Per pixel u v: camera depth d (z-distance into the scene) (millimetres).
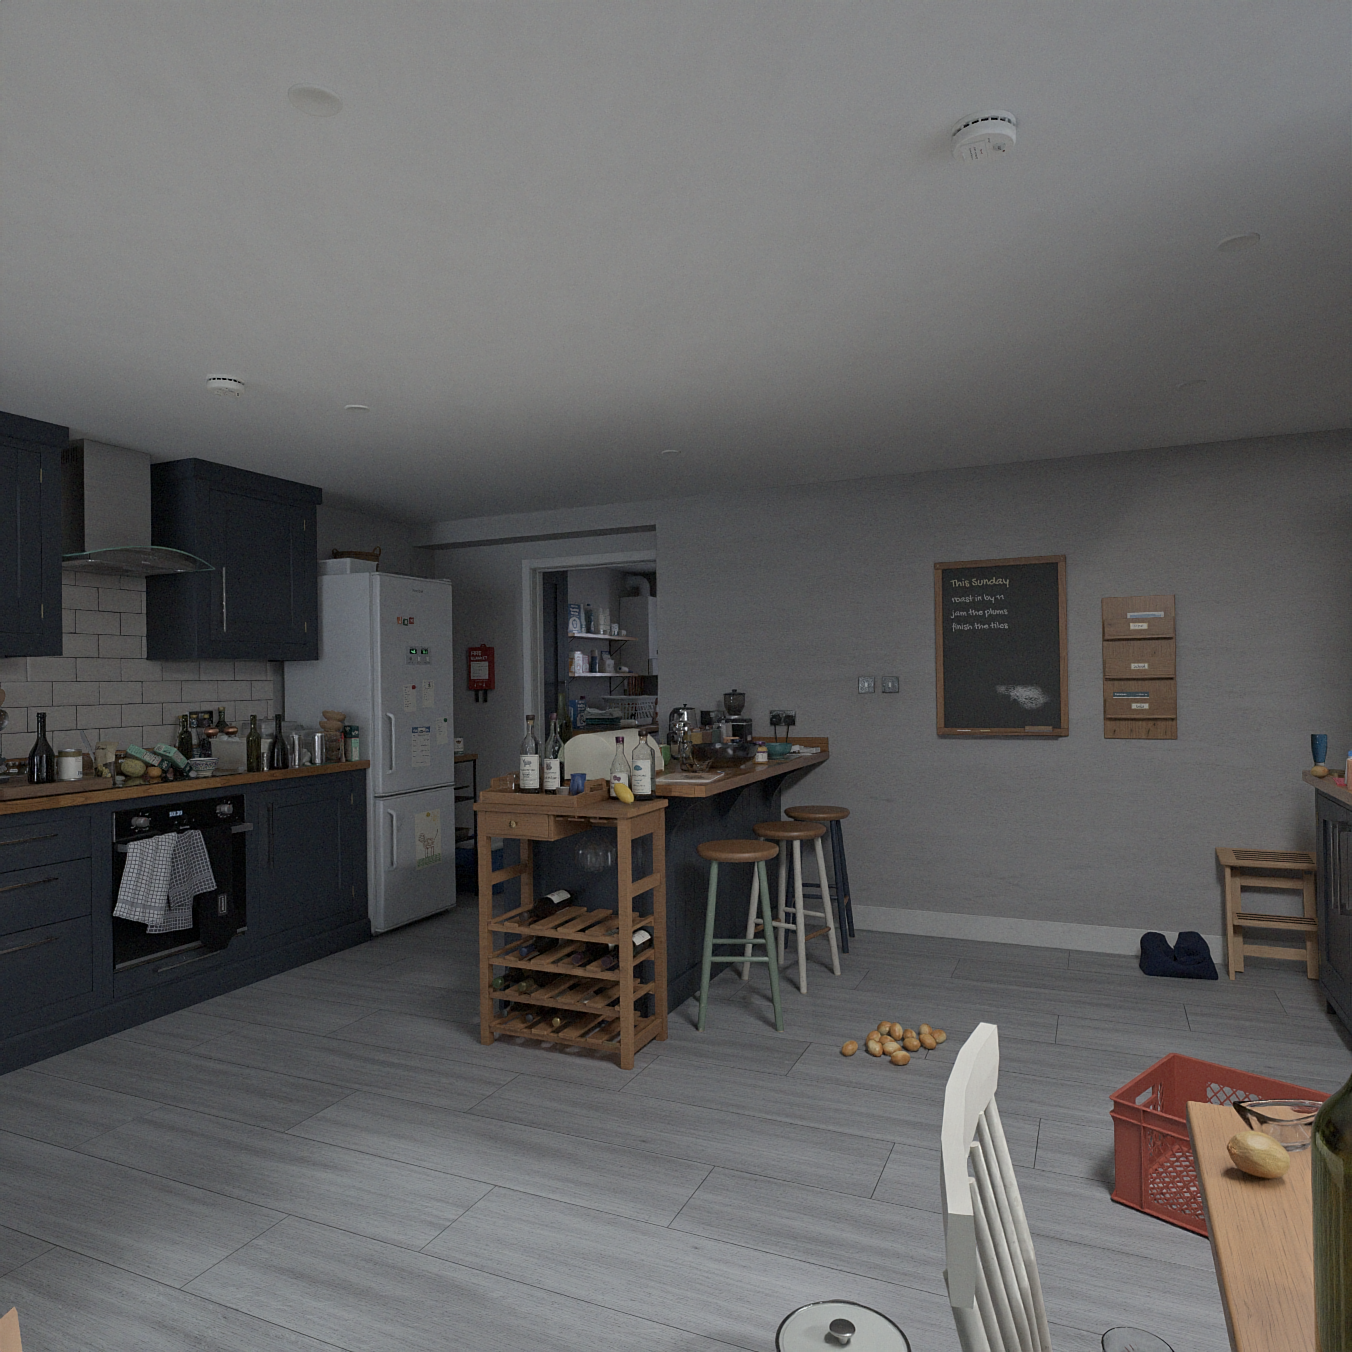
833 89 1638
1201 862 4196
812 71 1589
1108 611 4338
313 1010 3729
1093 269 2382
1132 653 4297
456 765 6133
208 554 4260
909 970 4125
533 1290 1989
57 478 3645
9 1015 3189
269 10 1427
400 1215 2278
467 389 3275
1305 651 4036
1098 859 4368
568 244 2203
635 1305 1937
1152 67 1592
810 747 4913
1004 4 1437
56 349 2832
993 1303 855
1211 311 2670
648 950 3355
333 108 1661
